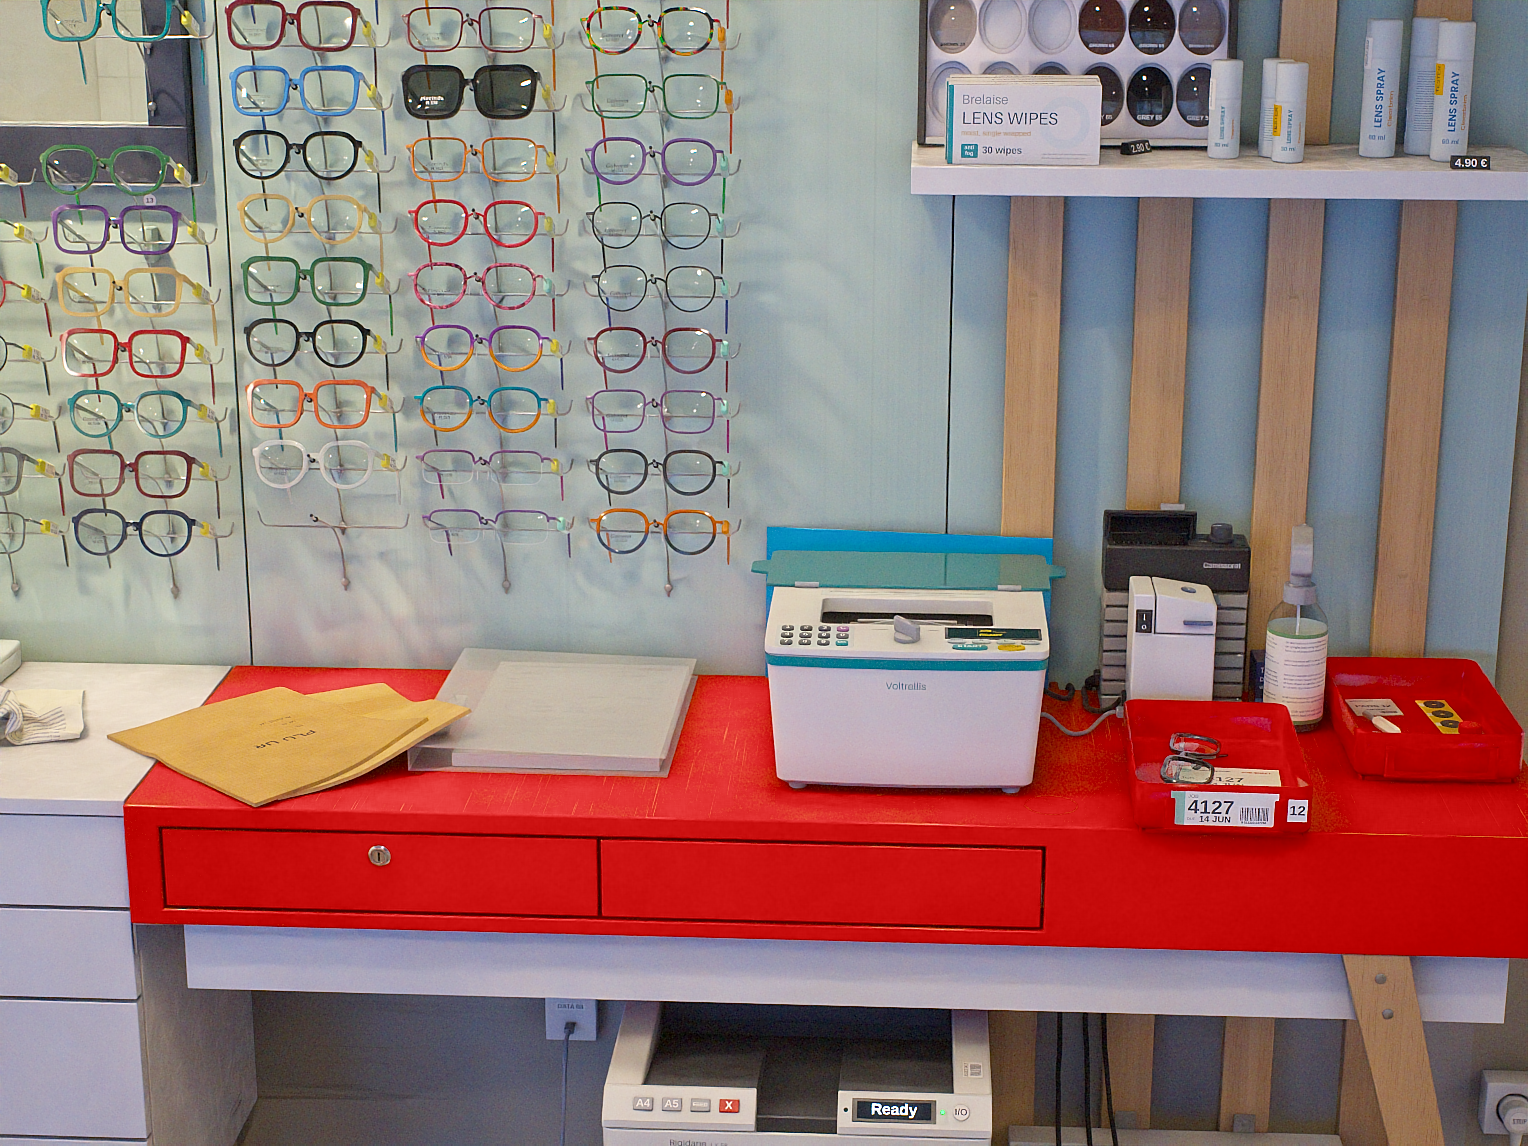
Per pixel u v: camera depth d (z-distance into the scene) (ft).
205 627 9.742
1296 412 9.208
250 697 9.329
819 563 9.155
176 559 9.674
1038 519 9.371
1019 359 9.212
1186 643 8.927
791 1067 8.921
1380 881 8.219
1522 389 9.357
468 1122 10.422
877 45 9.004
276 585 9.680
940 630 8.468
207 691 9.473
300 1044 10.368
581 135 9.149
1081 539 9.453
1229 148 8.574
